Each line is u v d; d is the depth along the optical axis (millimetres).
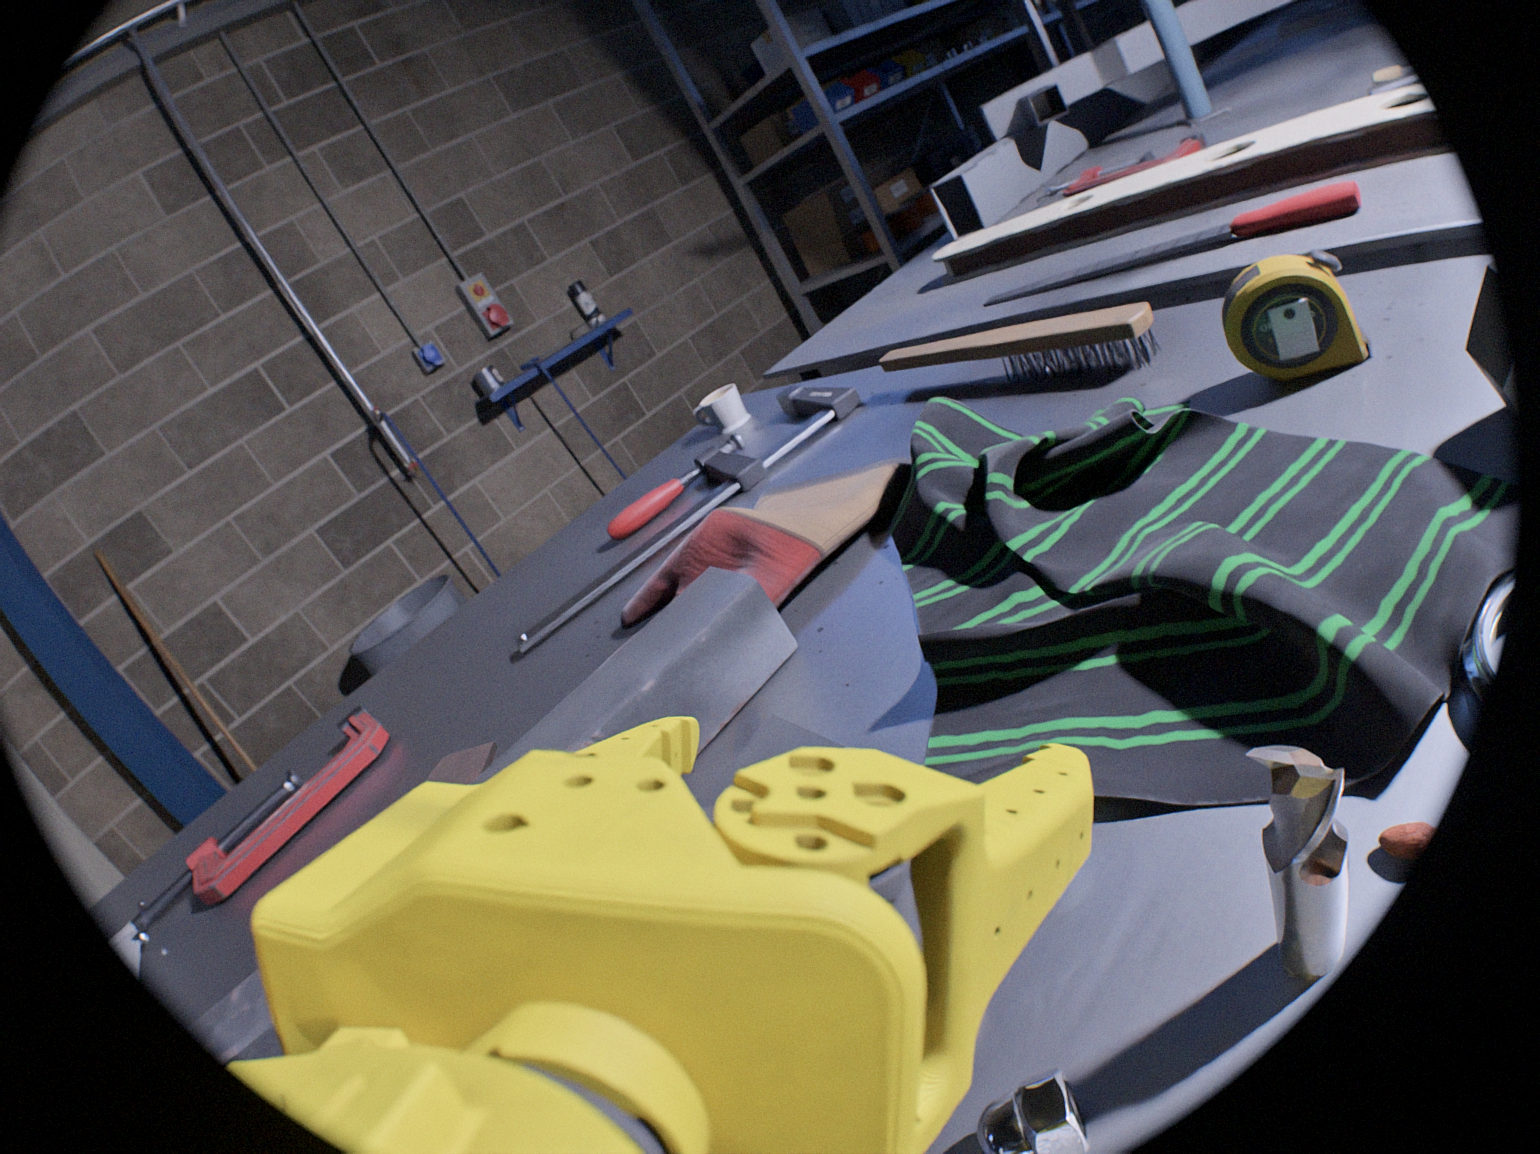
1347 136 577
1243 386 407
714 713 387
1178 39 1102
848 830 62
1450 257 451
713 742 388
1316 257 348
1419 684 176
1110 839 223
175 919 520
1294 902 136
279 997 57
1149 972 179
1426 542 229
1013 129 1412
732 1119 51
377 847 71
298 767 700
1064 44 4823
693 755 145
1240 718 231
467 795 84
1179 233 706
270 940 57
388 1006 56
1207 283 625
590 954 53
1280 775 130
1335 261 345
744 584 404
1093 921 202
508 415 2786
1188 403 418
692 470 819
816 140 3430
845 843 61
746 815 67
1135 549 328
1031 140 1354
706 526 521
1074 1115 141
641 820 63
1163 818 218
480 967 54
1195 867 198
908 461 543
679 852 57
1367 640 195
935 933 74
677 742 139
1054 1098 145
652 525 786
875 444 646
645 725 137
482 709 590
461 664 717
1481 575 193
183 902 543
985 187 1262
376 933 56
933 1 2982
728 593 402
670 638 391
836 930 50
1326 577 258
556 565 847
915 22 3385
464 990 54
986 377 646
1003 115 1404
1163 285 622
